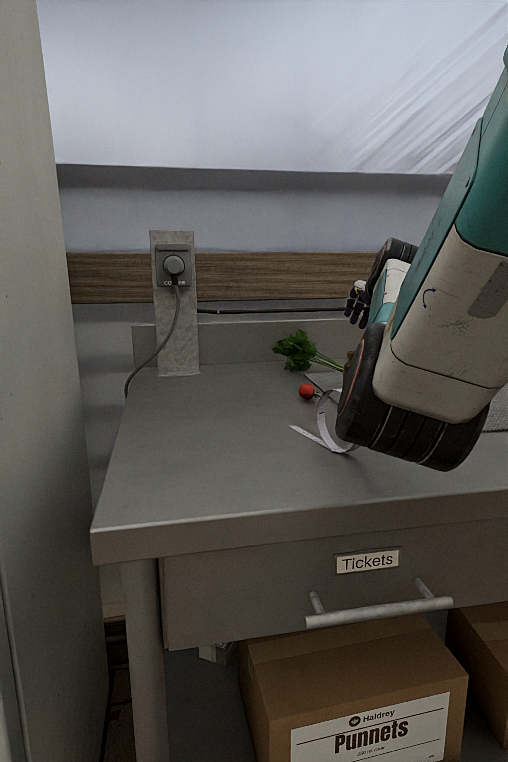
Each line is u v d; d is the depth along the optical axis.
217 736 0.937
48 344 0.815
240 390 0.905
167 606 0.511
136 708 0.537
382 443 0.346
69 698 0.847
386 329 0.327
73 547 0.927
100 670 1.161
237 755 0.902
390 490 0.518
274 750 0.770
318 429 0.700
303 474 0.556
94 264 1.067
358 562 0.540
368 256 1.181
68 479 0.911
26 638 0.631
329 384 0.929
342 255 1.168
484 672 0.959
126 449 0.631
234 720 0.968
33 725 0.648
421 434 0.330
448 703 0.839
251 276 1.139
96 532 0.448
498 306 0.233
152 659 0.521
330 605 0.551
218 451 0.623
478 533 0.565
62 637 0.815
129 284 1.092
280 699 0.789
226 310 1.123
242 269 1.131
